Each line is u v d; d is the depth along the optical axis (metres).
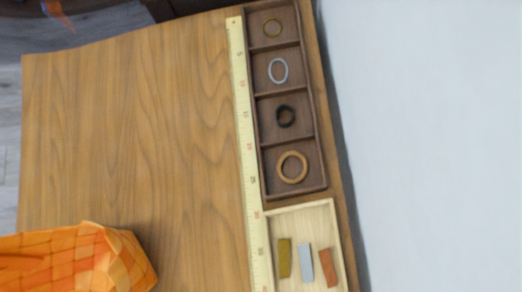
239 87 0.600
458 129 0.145
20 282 0.454
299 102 0.591
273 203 0.559
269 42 0.617
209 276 0.534
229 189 0.564
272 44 0.600
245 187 0.561
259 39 0.618
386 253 0.370
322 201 0.537
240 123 0.585
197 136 0.584
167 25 0.632
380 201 0.356
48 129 0.588
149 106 0.596
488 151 0.123
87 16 1.520
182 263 0.538
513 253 0.116
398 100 0.230
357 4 0.316
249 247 0.540
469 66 0.127
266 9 0.630
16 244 0.411
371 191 0.406
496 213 0.124
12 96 1.428
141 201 0.559
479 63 0.119
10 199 1.328
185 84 0.605
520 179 0.106
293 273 0.530
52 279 0.487
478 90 0.123
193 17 0.635
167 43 0.623
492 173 0.123
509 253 0.119
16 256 0.419
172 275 0.534
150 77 0.608
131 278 0.459
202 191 0.563
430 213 0.200
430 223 0.203
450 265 0.181
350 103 0.469
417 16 0.171
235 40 0.620
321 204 0.540
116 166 0.572
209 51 0.619
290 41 0.601
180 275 0.534
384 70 0.255
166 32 0.628
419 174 0.209
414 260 0.255
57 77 0.611
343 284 0.511
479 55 0.118
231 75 0.605
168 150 0.578
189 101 0.597
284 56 0.610
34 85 0.607
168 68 0.612
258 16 0.628
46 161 0.575
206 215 0.554
